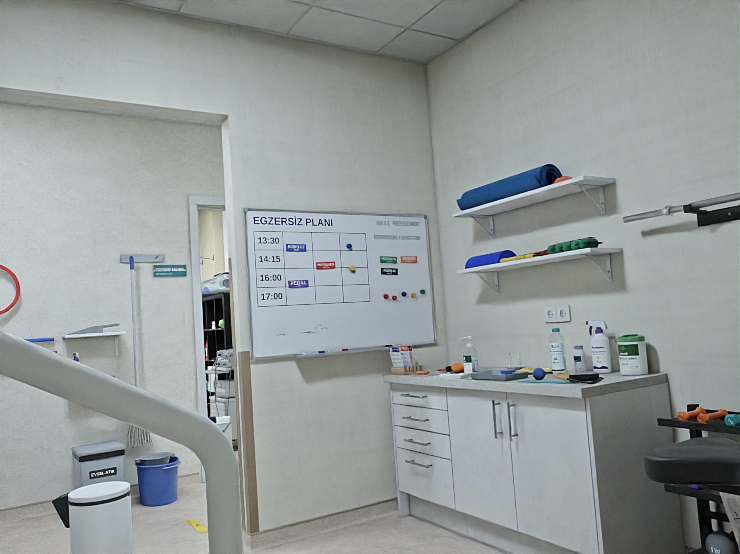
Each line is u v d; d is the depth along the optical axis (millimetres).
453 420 3039
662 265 2626
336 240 3515
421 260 3818
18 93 2797
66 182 4299
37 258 4159
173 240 4647
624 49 2760
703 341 2481
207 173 4837
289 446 3257
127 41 3022
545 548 2632
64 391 547
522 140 3298
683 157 2536
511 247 3385
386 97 3814
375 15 3326
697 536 2520
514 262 3061
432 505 3309
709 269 2454
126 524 2780
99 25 2960
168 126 4712
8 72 2736
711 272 2448
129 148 4545
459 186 3748
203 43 3226
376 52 3788
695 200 2497
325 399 3394
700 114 2472
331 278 3474
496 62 3454
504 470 2742
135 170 4552
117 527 2734
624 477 2406
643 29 2678
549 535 2526
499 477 2770
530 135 3249
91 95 2910
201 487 4456
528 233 3276
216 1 3075
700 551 2309
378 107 3775
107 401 561
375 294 3617
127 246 4470
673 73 2566
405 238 3770
